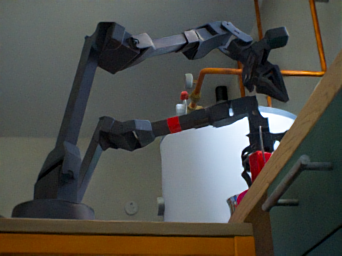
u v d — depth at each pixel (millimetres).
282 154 841
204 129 2010
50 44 3505
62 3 3158
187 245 653
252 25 3412
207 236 666
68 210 821
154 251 643
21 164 4561
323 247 676
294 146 788
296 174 659
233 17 3335
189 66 3796
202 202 1907
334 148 649
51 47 3534
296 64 2628
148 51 1088
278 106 2897
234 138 1962
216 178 1917
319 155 695
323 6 2303
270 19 3056
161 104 4252
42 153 4623
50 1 3137
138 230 649
